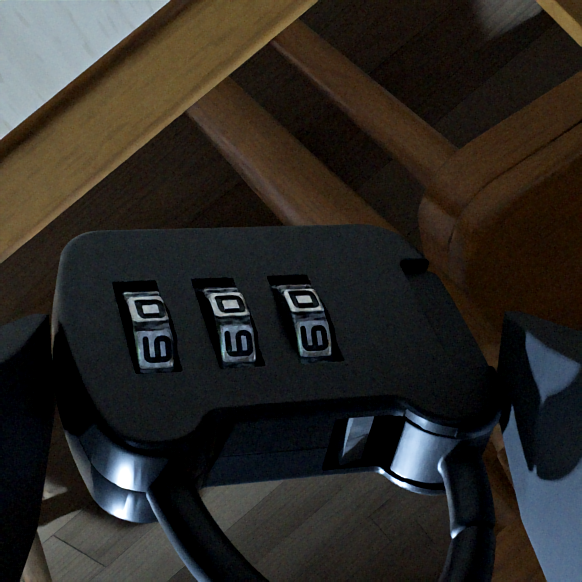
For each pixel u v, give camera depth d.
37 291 1.316
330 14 1.307
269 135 0.901
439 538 2.450
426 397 0.111
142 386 0.106
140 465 0.101
